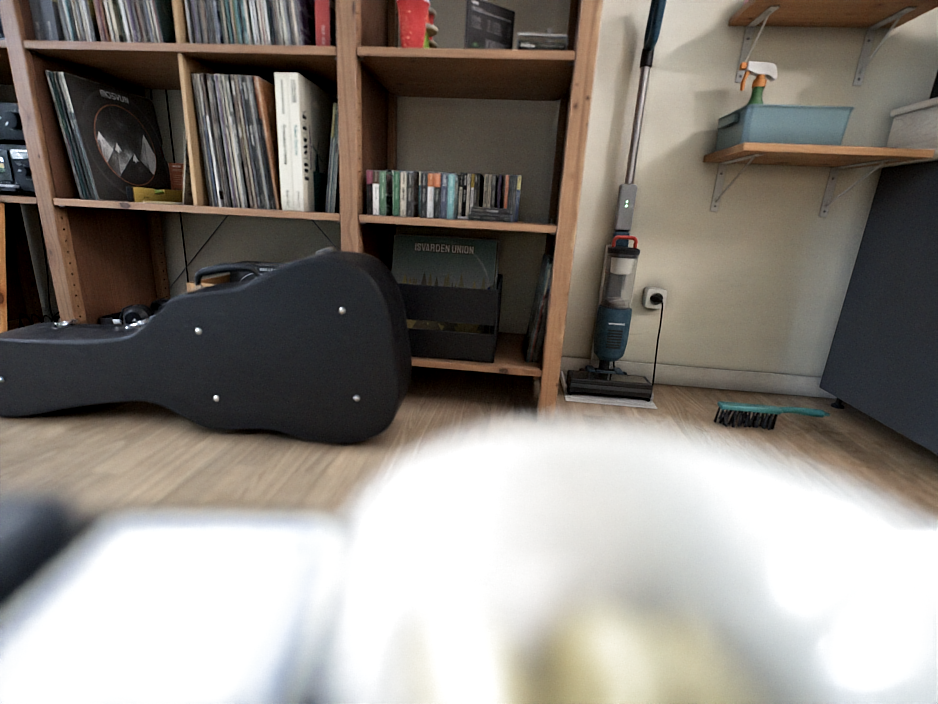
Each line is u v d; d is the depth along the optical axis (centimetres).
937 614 11.5
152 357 106.9
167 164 155.7
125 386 109.7
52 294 182.9
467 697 11.3
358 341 101.7
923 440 115.7
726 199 146.6
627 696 10.9
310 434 109.6
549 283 124.3
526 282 160.8
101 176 130.5
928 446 114.2
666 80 139.5
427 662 11.3
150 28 114.5
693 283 154.7
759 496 15.6
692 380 162.5
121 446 105.0
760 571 15.1
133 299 159.5
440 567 14.4
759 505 15.6
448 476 15.3
